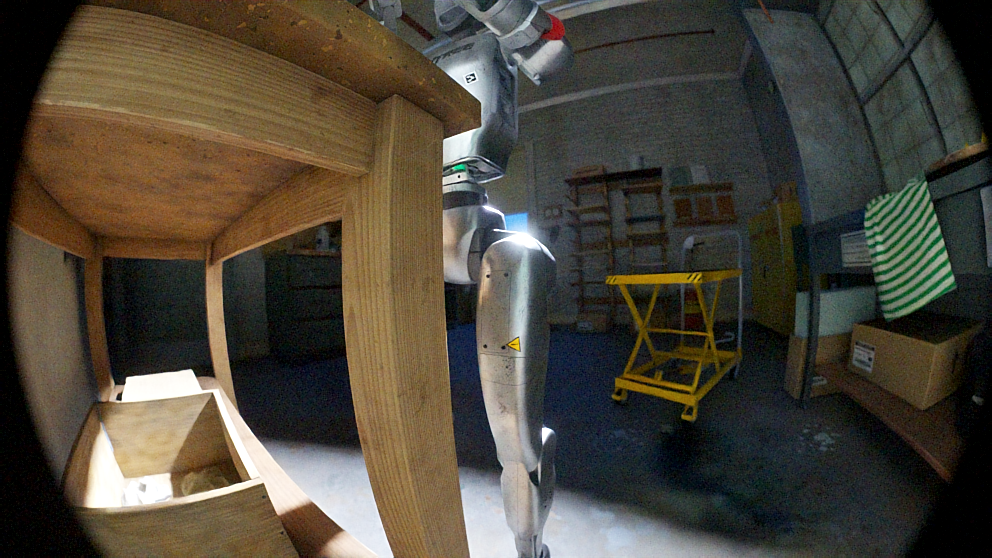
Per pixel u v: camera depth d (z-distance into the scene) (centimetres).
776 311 187.7
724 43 220.0
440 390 25.6
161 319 116.3
